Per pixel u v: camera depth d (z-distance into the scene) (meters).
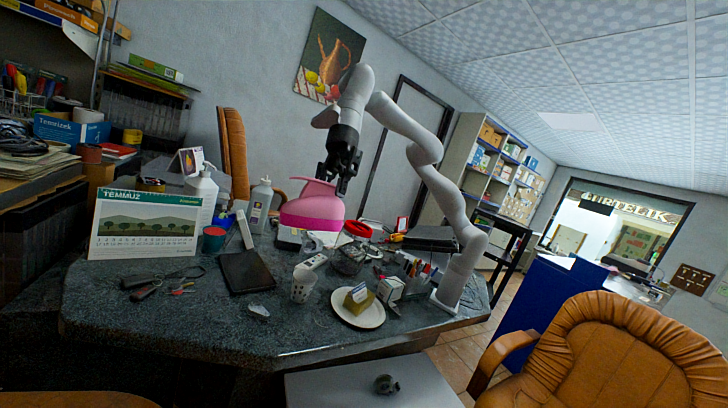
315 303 0.690
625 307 0.968
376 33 2.108
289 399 0.695
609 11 1.156
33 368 0.586
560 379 1.024
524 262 4.665
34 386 0.599
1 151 0.686
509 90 2.393
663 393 0.825
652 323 0.897
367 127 2.382
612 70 1.557
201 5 1.502
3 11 1.081
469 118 2.781
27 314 0.546
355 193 2.576
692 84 1.402
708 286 2.960
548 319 1.599
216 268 0.683
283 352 0.501
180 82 1.456
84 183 0.904
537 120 2.884
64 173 0.840
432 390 0.894
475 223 3.265
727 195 2.925
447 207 0.805
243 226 0.796
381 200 2.781
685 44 1.169
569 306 1.096
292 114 2.003
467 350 1.809
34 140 0.758
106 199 0.553
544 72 1.871
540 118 2.783
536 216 4.857
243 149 1.331
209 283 0.617
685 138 2.020
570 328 1.073
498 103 2.820
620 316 0.966
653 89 1.581
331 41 1.935
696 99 1.515
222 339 0.480
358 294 0.731
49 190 0.770
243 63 1.718
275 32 1.747
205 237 0.727
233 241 0.856
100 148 0.985
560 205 4.607
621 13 1.142
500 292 2.279
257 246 0.882
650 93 1.632
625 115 2.031
